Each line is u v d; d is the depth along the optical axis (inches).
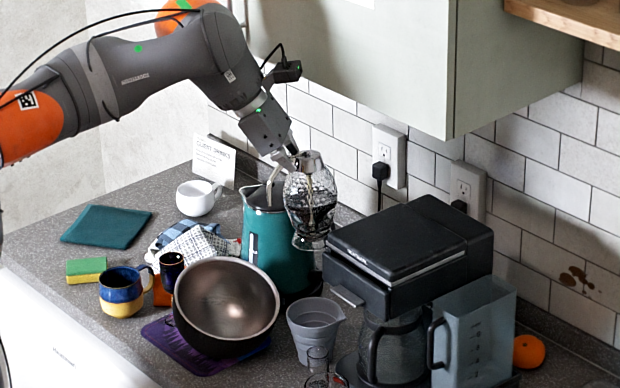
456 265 90.75
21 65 137.49
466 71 82.33
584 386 96.04
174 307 98.50
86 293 108.93
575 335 99.04
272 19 93.00
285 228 103.37
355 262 90.04
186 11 86.70
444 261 89.78
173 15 87.45
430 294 90.22
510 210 100.37
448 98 82.19
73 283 109.91
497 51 83.66
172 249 110.68
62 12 138.54
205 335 96.69
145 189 123.95
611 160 91.04
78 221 118.26
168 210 120.40
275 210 102.67
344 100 111.32
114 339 103.69
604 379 96.94
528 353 97.32
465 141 101.64
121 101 86.23
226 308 103.44
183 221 114.56
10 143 82.23
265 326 101.11
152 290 109.02
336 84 89.93
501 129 98.22
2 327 118.23
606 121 90.24
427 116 83.94
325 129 114.67
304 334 97.14
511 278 102.81
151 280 107.53
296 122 117.57
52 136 84.28
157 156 139.02
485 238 91.57
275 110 91.98
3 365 149.52
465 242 90.50
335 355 100.49
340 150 114.03
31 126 82.82
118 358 104.76
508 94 85.94
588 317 97.82
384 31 84.38
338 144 113.97
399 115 85.99
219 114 126.65
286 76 88.99
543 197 97.21
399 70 84.52
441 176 105.11
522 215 99.55
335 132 113.73
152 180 125.44
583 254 96.05
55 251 114.81
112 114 86.72
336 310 99.45
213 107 127.30
